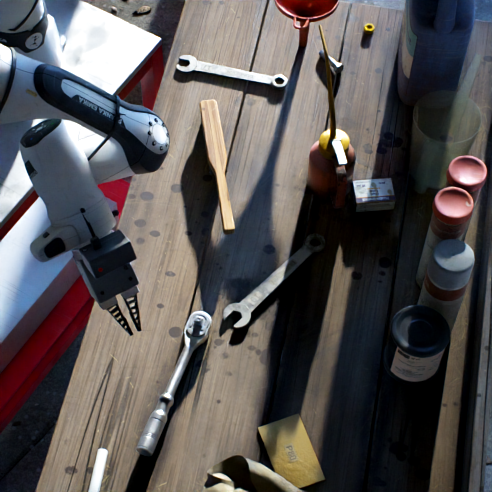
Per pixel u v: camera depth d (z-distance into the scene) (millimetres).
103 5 3464
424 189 2056
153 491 1749
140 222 2012
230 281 1950
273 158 2091
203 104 2106
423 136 2121
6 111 1571
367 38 2251
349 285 1948
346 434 1802
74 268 2647
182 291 1937
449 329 1761
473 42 2246
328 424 1811
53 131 1649
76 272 2667
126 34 2329
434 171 2078
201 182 2060
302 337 1893
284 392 1839
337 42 2245
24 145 1659
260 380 1850
